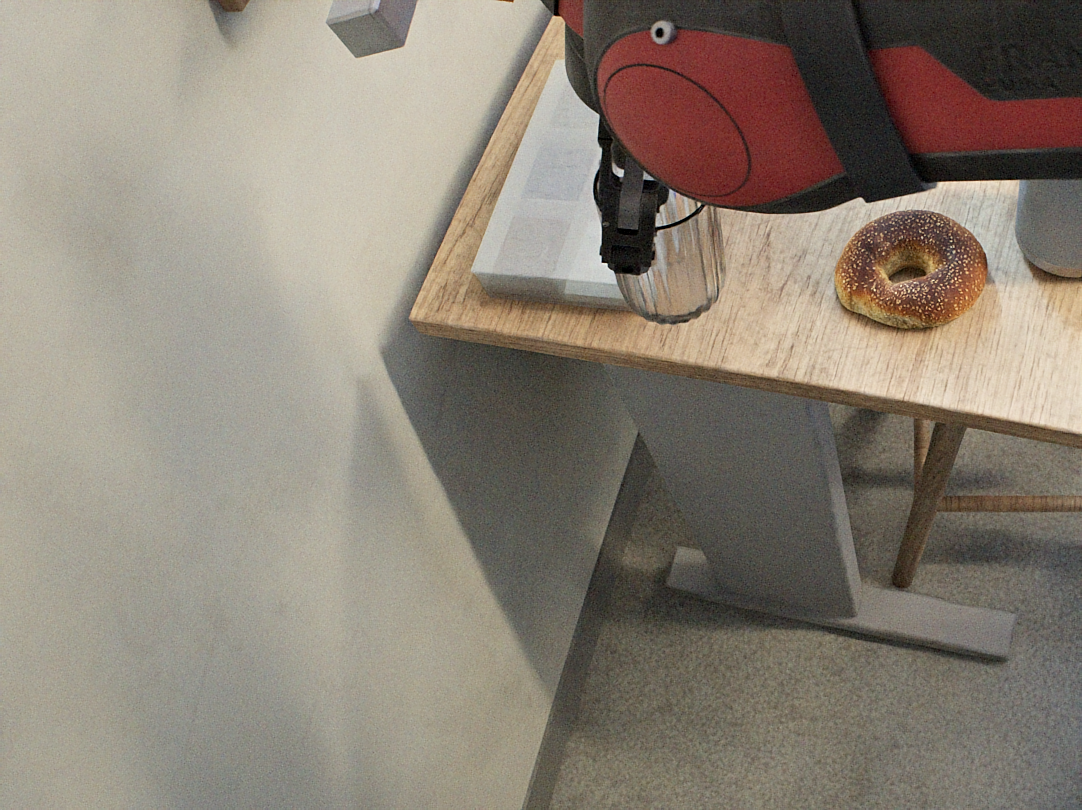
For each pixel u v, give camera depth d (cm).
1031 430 77.6
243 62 63.5
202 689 72.2
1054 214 73.8
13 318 50.3
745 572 138.6
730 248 83.4
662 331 81.1
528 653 130.2
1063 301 80.2
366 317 84.7
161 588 66.4
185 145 60.4
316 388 80.1
